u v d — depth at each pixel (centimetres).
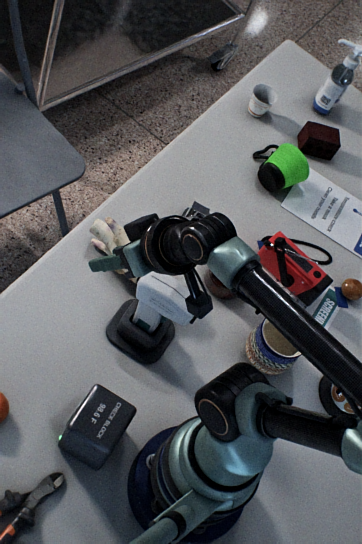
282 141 158.8
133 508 107.8
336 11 318.4
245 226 143.5
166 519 85.1
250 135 156.8
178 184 143.7
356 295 139.2
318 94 164.0
